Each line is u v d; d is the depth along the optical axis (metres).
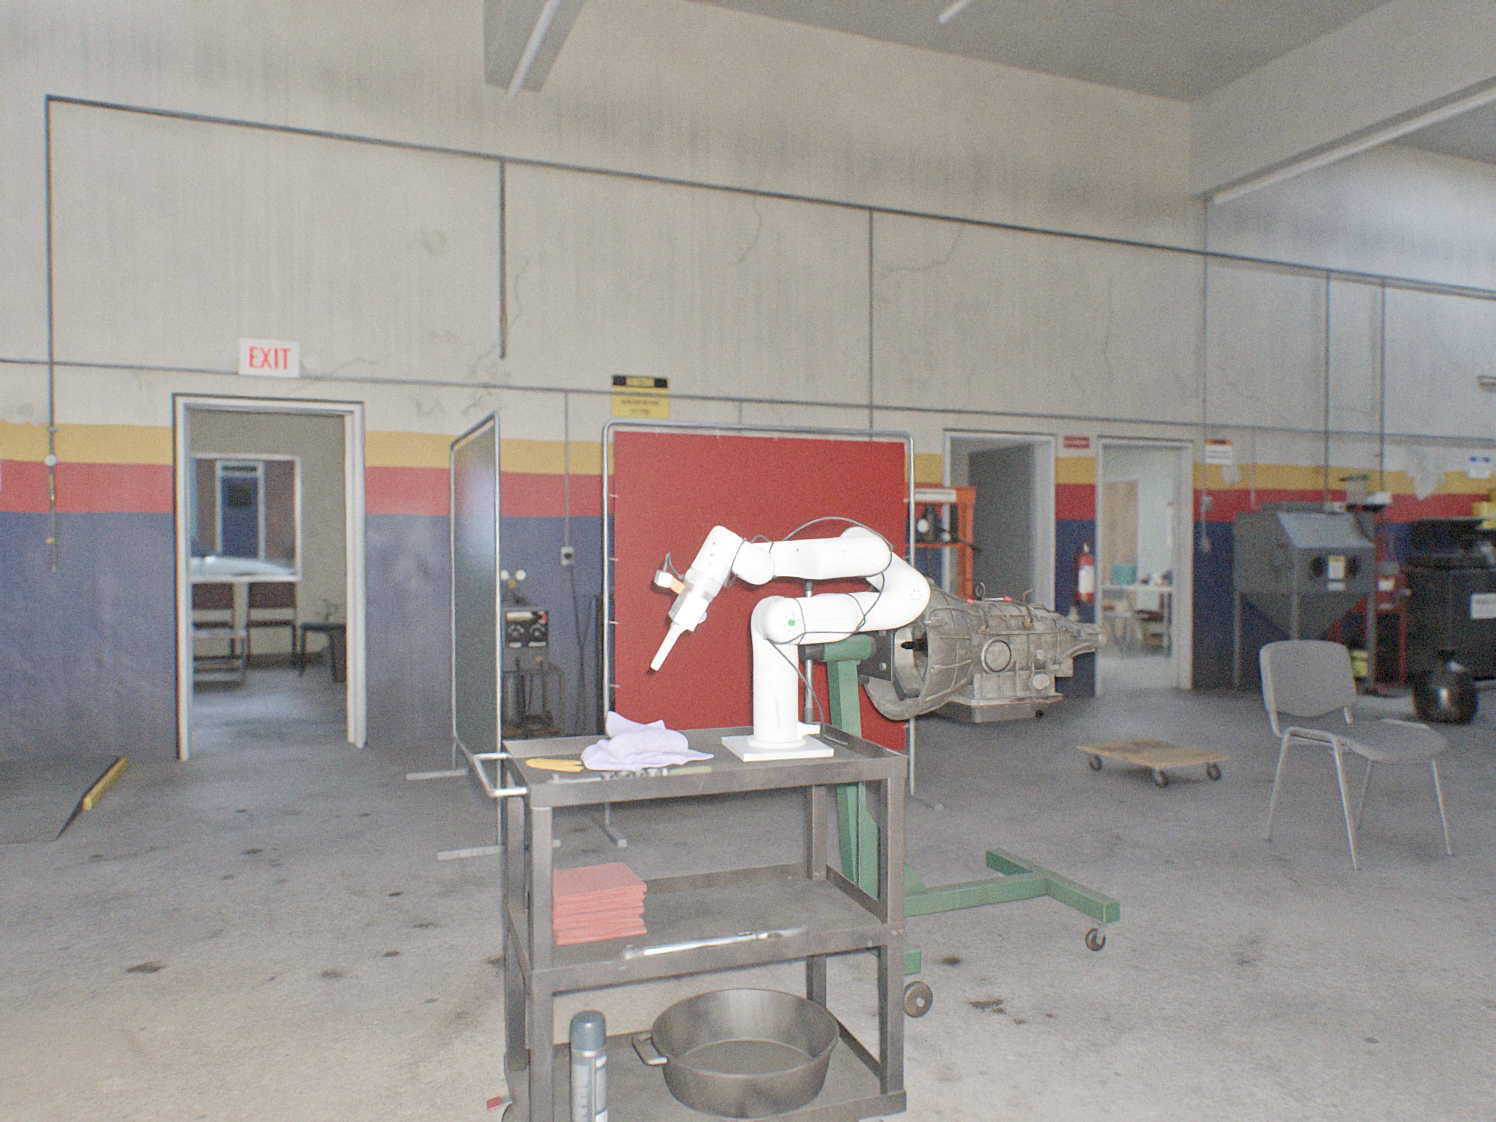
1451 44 6.667
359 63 6.258
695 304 7.082
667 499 4.561
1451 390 9.948
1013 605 3.275
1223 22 7.325
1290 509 8.586
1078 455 8.311
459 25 6.471
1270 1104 2.303
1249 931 3.327
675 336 7.033
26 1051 2.553
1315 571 8.401
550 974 1.806
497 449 4.155
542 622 5.911
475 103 6.516
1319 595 8.436
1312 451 9.276
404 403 6.389
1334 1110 2.278
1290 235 9.130
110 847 4.268
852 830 3.096
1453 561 8.936
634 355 6.928
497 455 4.155
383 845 4.290
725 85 7.136
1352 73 7.305
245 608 10.782
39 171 5.661
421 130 6.398
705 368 7.117
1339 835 4.413
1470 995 2.855
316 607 11.037
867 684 3.321
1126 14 7.211
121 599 5.842
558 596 6.766
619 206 6.872
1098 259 8.351
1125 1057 2.514
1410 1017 2.723
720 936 2.046
